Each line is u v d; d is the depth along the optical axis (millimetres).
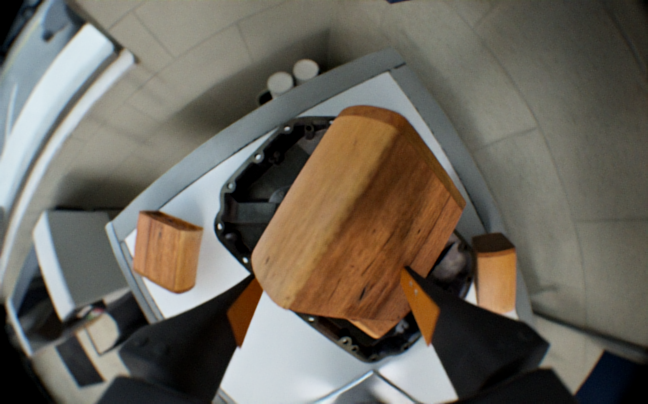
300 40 669
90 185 504
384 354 256
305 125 287
